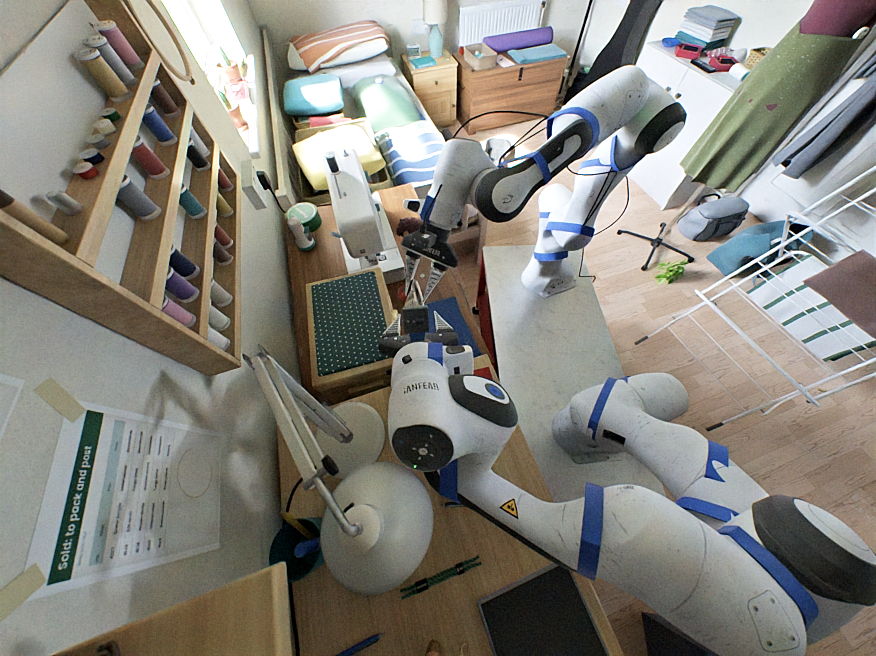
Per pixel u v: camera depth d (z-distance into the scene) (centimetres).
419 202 67.2
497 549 54.2
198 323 45.5
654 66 199.6
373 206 85.0
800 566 30.9
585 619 48.7
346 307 79.3
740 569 30.0
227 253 62.7
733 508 44.1
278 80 203.5
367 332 75.4
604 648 47.0
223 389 55.2
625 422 59.1
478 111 267.9
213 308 52.4
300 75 216.1
